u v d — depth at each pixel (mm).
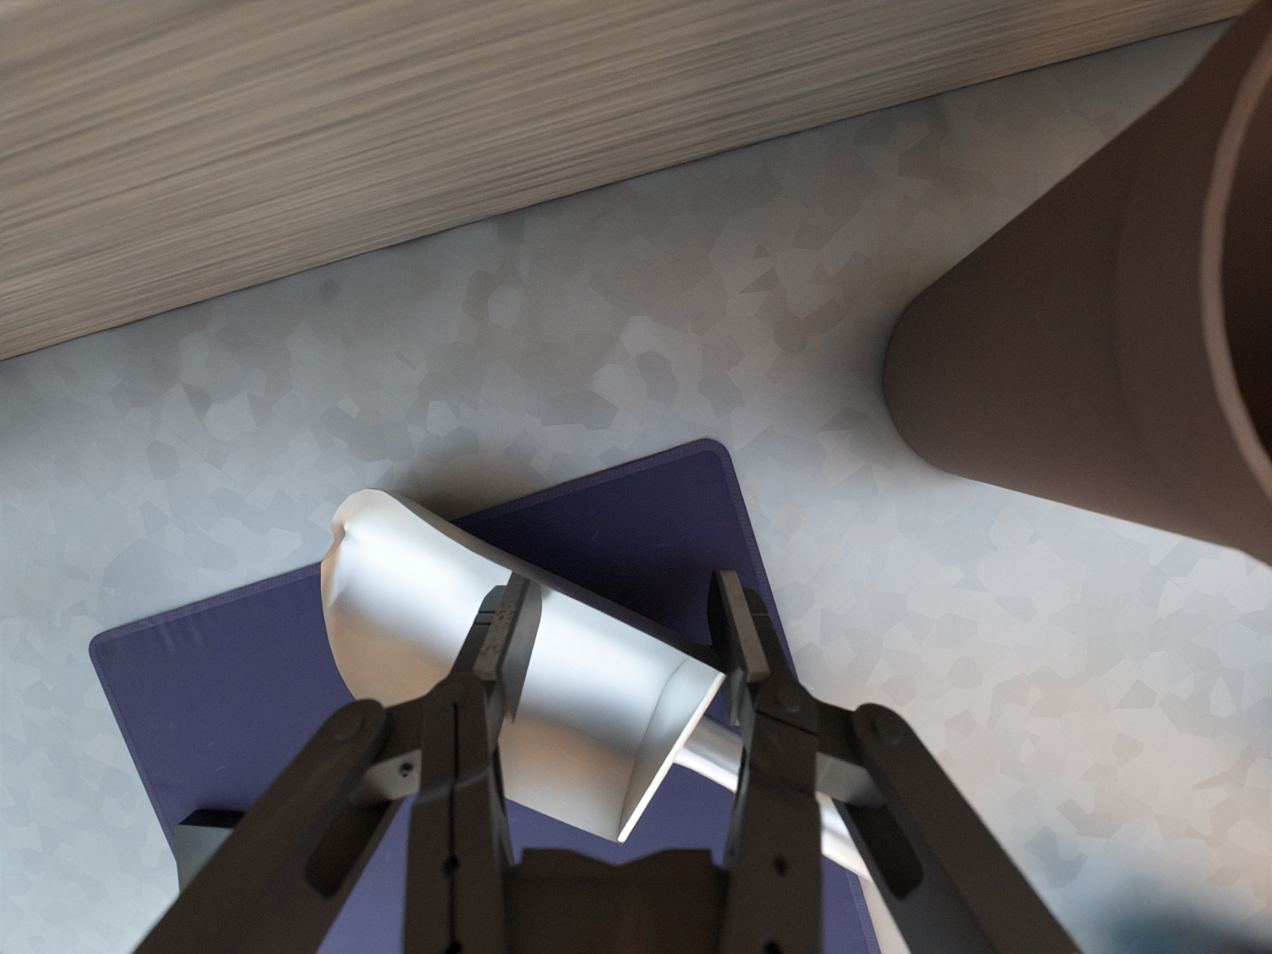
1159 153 52
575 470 140
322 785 67
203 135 84
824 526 138
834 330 133
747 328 134
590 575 140
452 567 135
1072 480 79
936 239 130
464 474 141
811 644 141
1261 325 96
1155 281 51
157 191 94
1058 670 138
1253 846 140
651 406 137
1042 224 75
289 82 78
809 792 68
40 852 159
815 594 140
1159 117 58
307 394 141
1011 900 56
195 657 148
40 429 146
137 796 156
